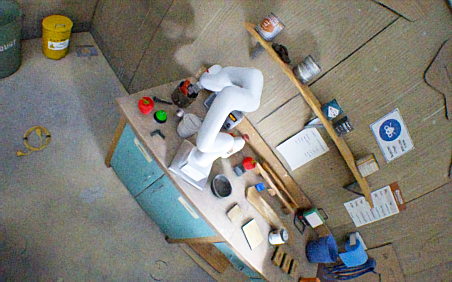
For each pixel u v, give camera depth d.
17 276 0.540
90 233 1.030
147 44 1.469
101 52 1.904
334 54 0.831
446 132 0.584
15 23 0.790
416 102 0.659
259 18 0.957
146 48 1.495
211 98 1.154
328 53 0.846
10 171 0.820
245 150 1.259
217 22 1.093
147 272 1.120
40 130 1.086
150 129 0.860
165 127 0.926
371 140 0.875
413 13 0.507
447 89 0.520
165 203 1.016
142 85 1.702
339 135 0.867
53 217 0.910
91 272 0.881
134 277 1.041
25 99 1.094
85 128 1.398
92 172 1.271
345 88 0.866
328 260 0.951
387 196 0.902
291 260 0.962
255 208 1.021
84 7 1.546
